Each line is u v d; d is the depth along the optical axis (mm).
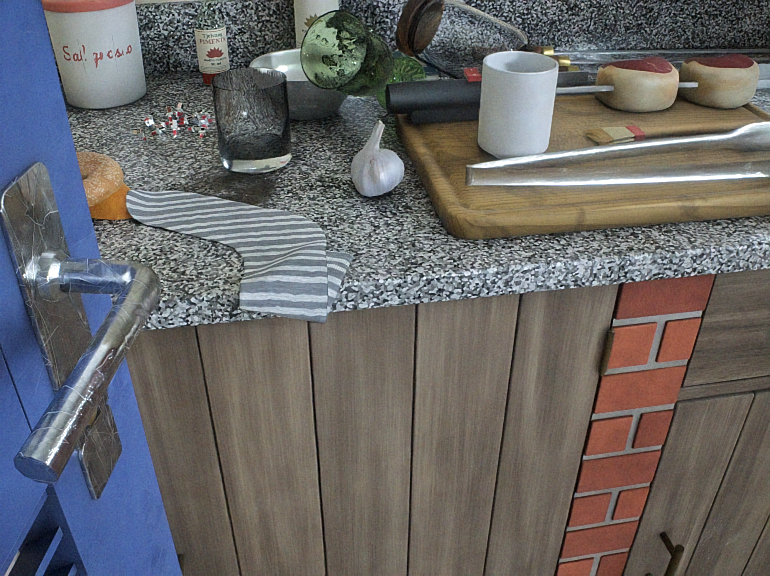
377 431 767
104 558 412
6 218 298
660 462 878
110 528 420
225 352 678
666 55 1175
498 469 835
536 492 868
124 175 798
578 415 806
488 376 751
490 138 751
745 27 1205
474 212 674
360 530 852
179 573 547
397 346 709
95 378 267
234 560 845
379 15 1099
